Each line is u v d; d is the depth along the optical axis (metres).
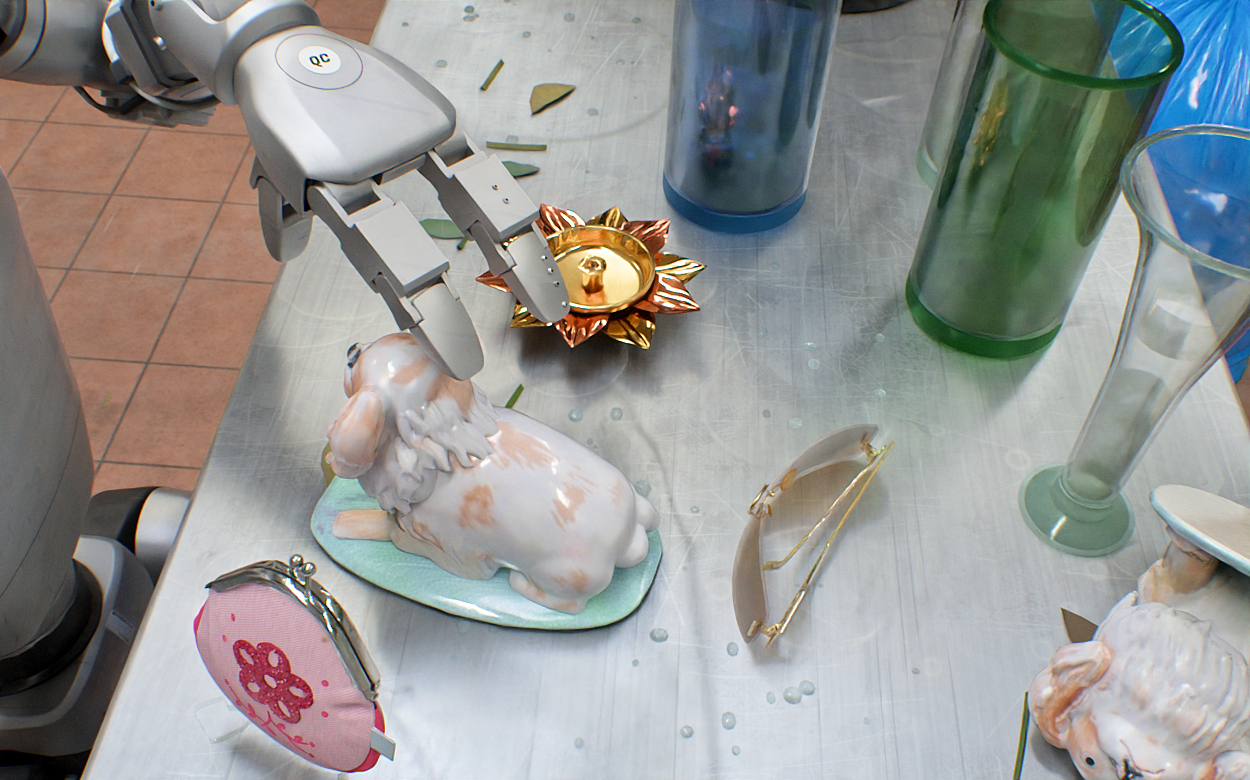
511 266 0.526
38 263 1.967
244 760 0.525
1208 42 1.468
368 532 0.592
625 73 0.901
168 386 1.800
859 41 0.946
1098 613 0.597
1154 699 0.494
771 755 0.538
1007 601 0.599
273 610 0.455
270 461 0.637
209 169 2.152
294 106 0.492
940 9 0.985
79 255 1.985
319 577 0.590
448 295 0.501
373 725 0.466
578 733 0.541
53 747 0.649
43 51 0.591
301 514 0.615
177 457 1.710
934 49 0.943
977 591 0.602
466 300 0.727
